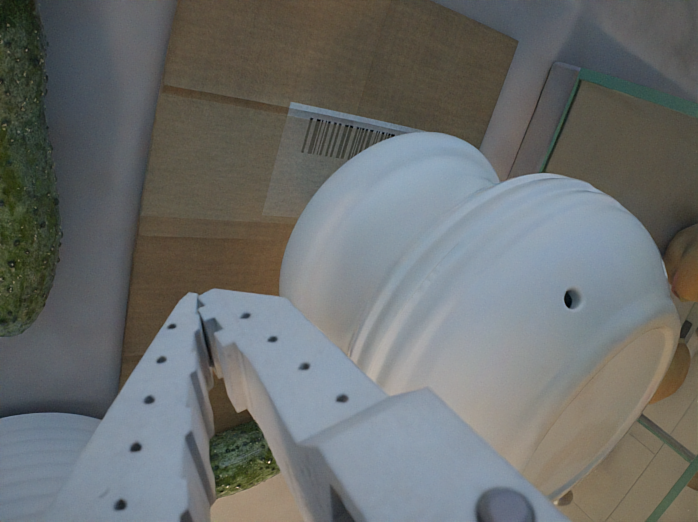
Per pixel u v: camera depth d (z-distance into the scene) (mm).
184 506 63
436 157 193
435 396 65
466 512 51
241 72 186
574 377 121
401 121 236
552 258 126
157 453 70
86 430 213
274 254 235
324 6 190
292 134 210
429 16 215
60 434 202
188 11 166
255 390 91
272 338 93
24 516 163
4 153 133
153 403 79
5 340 189
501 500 51
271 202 221
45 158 147
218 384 255
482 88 251
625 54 306
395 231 167
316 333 93
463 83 244
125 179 187
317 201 185
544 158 278
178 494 64
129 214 194
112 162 181
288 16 185
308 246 185
